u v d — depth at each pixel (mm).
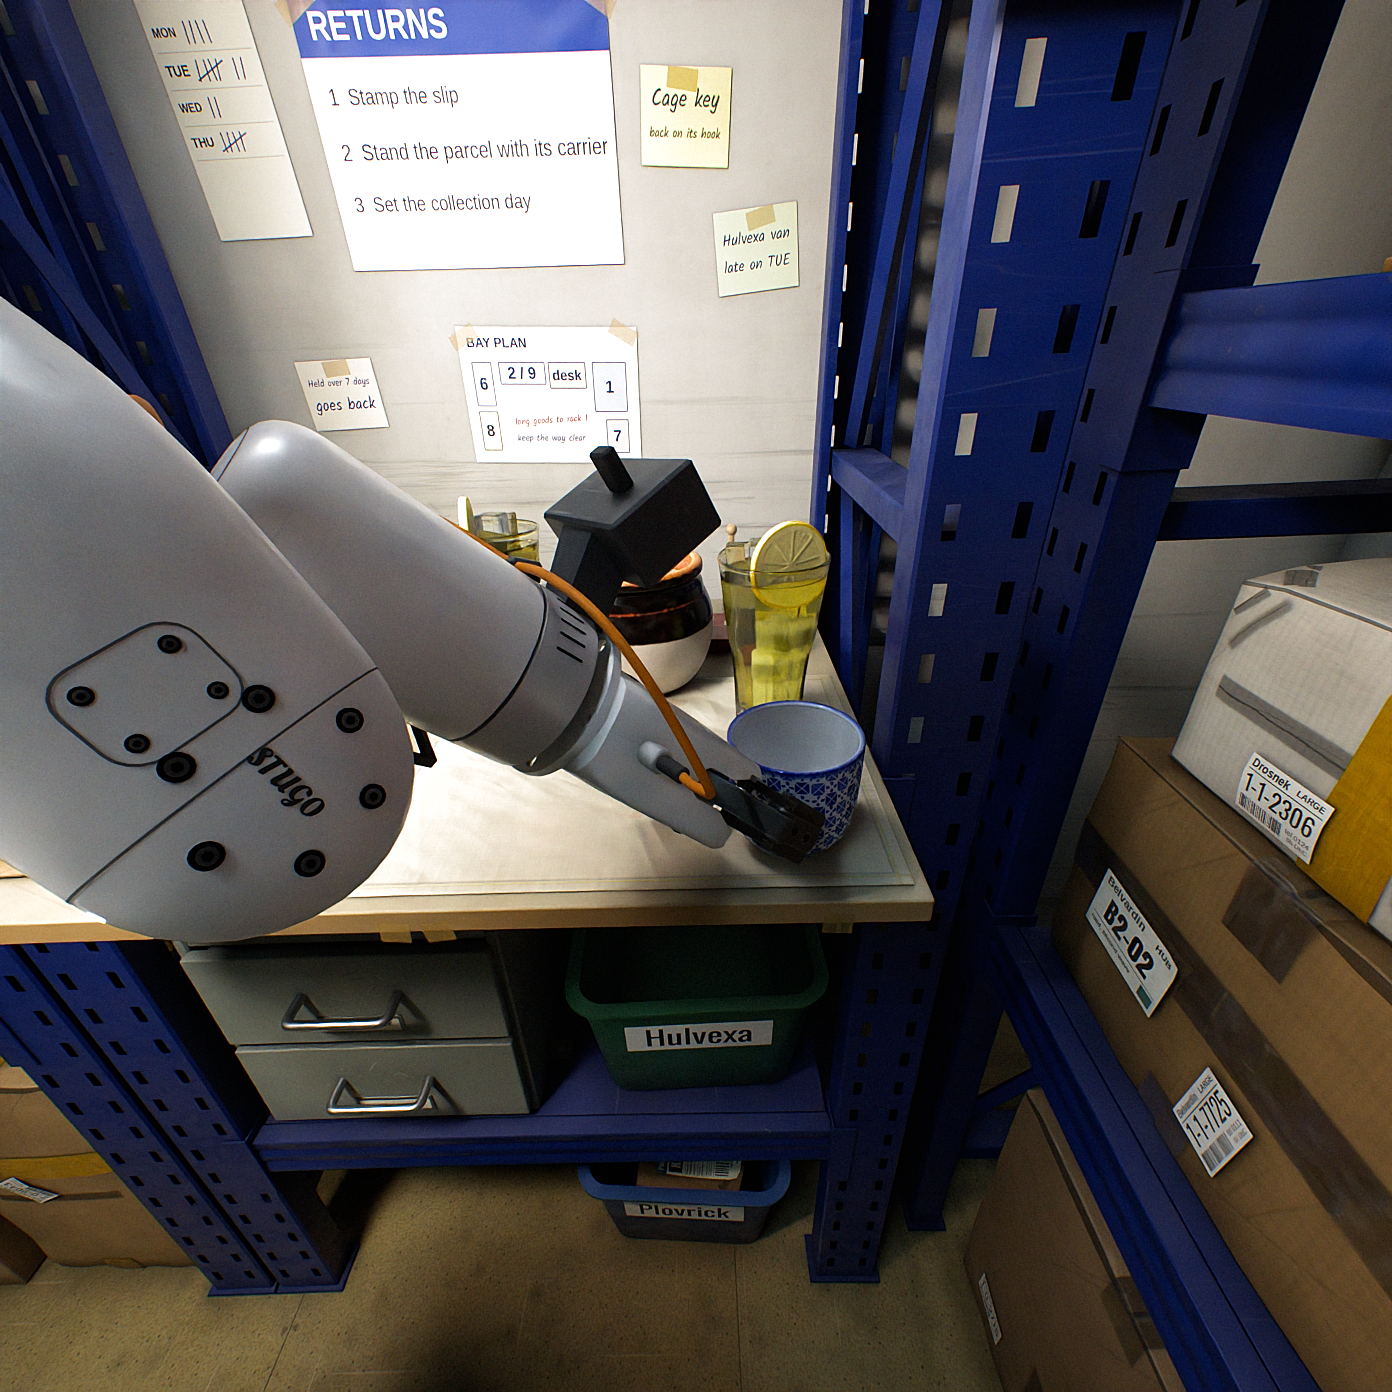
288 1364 858
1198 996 442
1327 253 723
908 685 454
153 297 650
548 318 750
